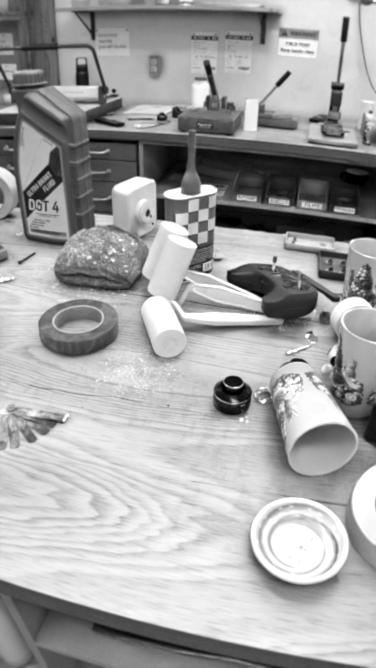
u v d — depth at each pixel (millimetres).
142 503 508
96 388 660
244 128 2018
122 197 1000
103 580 433
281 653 382
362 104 2148
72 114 887
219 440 586
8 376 675
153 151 2158
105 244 862
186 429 601
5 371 684
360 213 2013
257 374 692
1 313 811
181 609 412
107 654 739
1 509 493
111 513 496
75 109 902
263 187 2097
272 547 457
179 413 624
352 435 529
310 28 2181
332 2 2089
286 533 471
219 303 852
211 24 2276
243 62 2348
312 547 457
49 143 908
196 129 1931
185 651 746
